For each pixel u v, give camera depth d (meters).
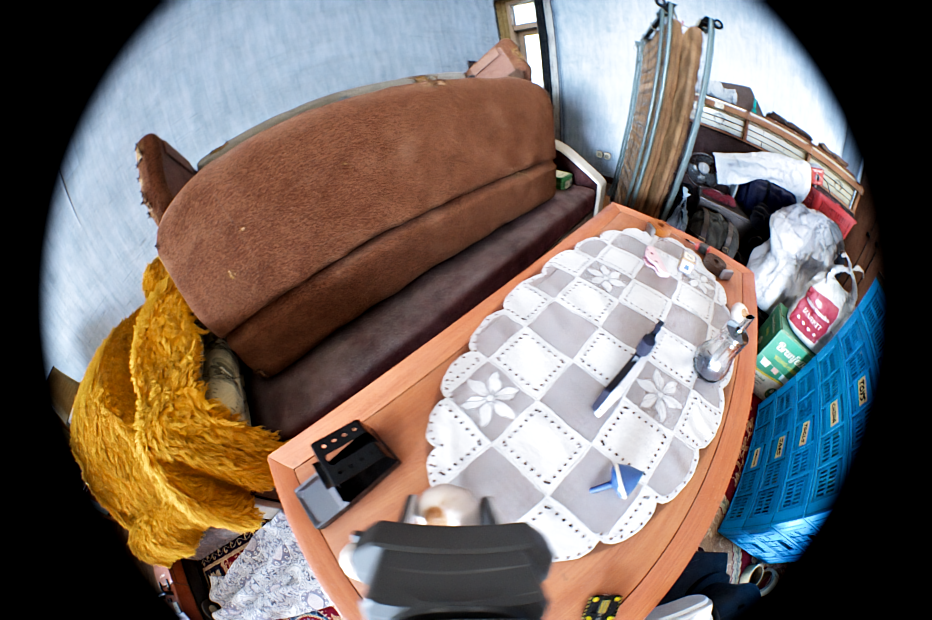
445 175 0.630
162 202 0.259
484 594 0.056
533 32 2.062
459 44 1.018
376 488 0.281
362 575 0.077
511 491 0.263
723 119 0.748
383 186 0.538
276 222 0.419
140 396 0.224
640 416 0.292
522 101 0.688
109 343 0.229
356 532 0.100
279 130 0.355
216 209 0.323
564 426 0.312
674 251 0.543
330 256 0.525
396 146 0.517
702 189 0.965
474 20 0.950
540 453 0.291
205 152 0.529
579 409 0.327
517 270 0.903
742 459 0.403
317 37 0.570
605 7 0.897
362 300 0.655
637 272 0.508
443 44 0.965
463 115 0.584
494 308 0.498
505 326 0.463
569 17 1.179
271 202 0.394
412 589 0.058
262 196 0.377
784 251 0.424
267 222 0.406
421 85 0.498
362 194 0.516
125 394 0.218
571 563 0.173
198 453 0.255
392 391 0.397
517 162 0.773
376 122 0.463
